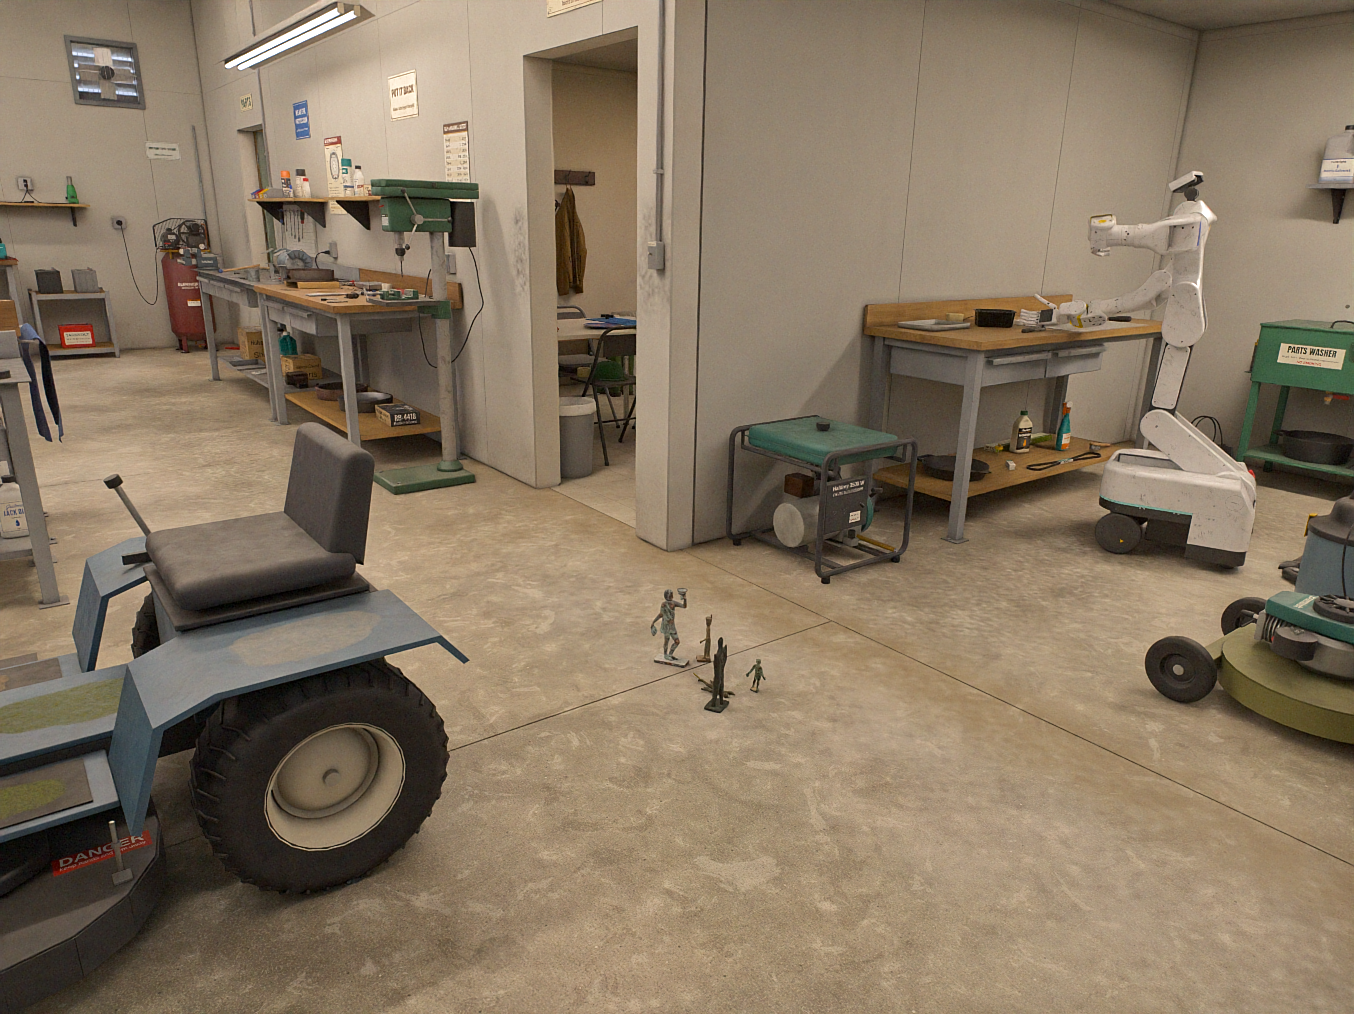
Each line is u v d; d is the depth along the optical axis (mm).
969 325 4270
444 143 4900
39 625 3070
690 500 3895
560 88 7053
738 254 3717
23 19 8044
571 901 1883
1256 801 2271
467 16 4472
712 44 3391
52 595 3223
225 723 1749
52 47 8212
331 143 6294
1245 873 2013
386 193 4269
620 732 2510
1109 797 2273
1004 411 5175
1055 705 2708
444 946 1759
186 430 5848
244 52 5895
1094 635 3185
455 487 4752
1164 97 5365
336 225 6511
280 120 7136
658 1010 1628
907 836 2109
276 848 1789
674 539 3896
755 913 1862
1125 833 2138
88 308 8869
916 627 3215
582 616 3240
